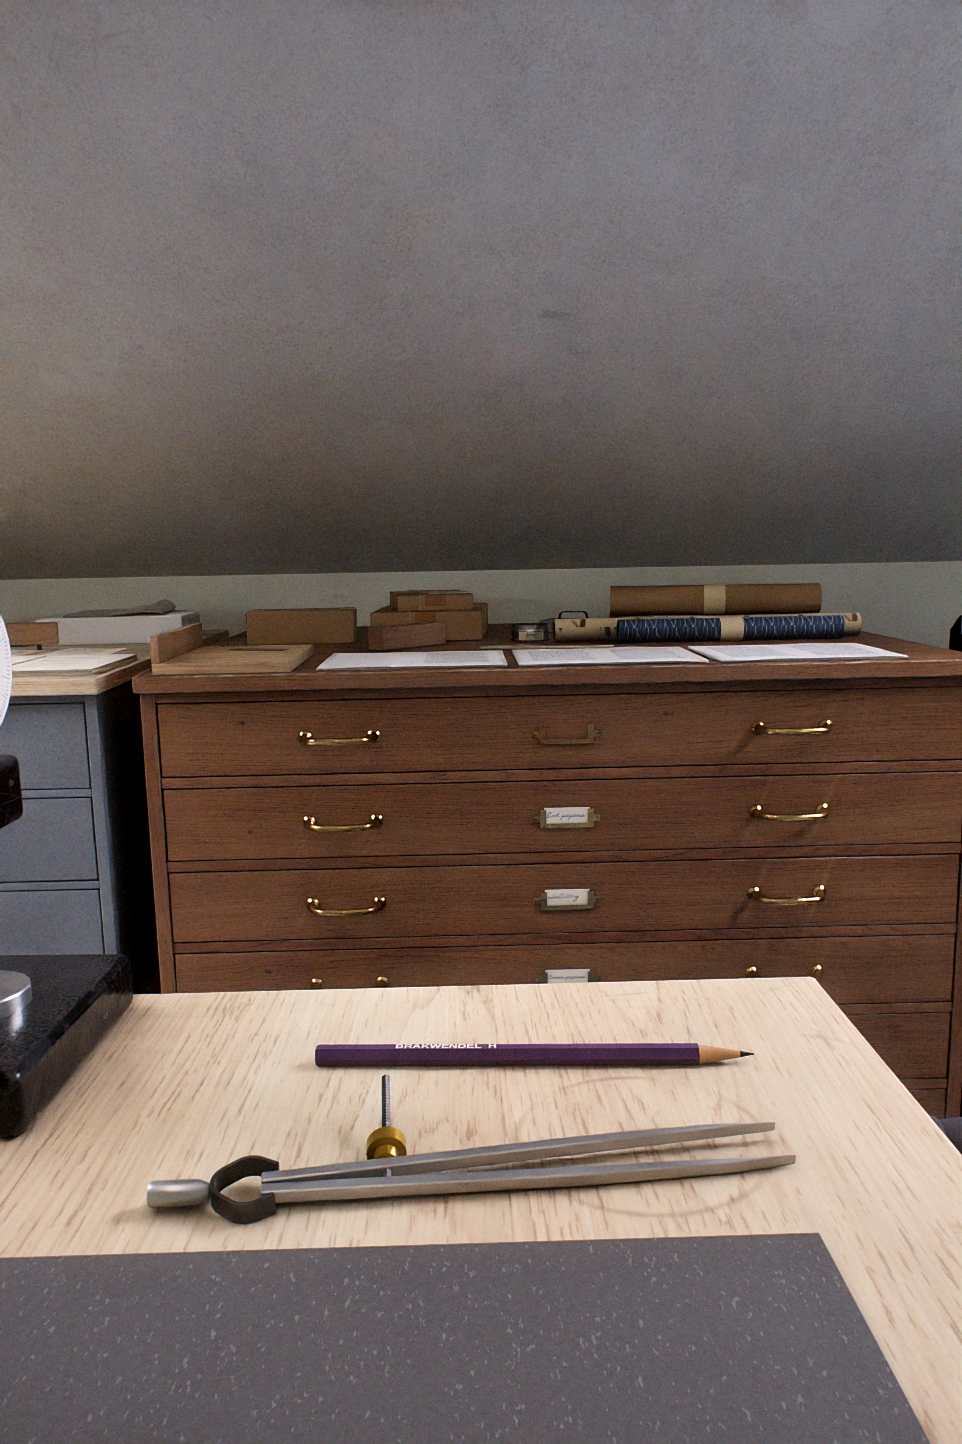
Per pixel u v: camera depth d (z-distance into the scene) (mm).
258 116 1431
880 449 2102
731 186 1549
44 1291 256
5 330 1761
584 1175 297
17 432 1988
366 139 1466
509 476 2147
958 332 1823
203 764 1582
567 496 2213
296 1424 216
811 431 2047
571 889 1626
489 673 1554
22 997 370
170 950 1627
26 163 1485
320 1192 291
